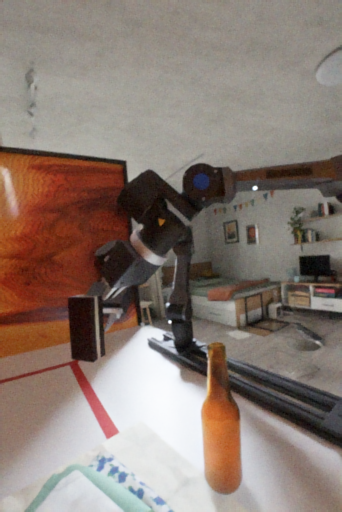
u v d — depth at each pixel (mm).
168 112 1786
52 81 1308
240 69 1364
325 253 3239
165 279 4873
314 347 1720
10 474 337
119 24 1006
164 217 312
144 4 924
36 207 970
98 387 615
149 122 1905
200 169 305
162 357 788
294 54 1251
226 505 269
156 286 4048
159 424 446
